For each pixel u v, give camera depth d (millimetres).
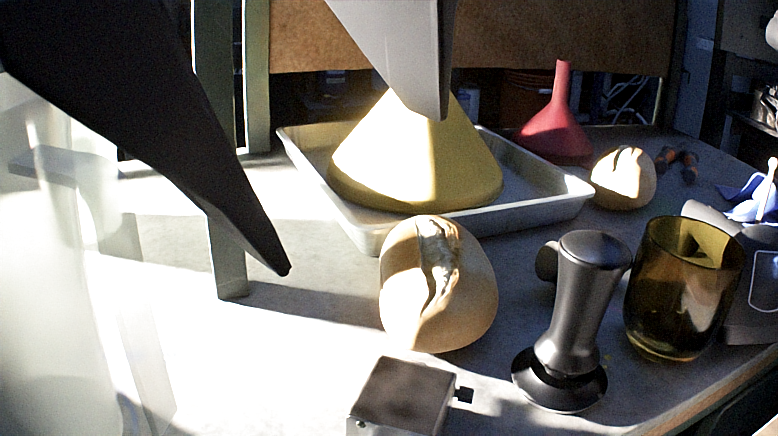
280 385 297
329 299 379
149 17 58
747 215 497
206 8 281
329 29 625
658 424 279
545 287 406
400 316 311
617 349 336
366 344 336
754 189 551
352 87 2743
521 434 269
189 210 499
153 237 446
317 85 2401
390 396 256
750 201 530
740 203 588
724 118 942
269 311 362
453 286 311
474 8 680
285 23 602
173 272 397
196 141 74
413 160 508
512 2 696
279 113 2210
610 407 286
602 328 358
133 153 66
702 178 670
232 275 364
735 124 891
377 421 240
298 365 314
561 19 736
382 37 126
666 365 318
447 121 523
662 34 821
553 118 678
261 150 653
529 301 387
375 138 527
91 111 57
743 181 678
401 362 279
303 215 501
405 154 510
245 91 617
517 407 288
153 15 58
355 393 295
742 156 3224
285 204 521
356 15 127
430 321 305
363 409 246
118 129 62
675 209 561
